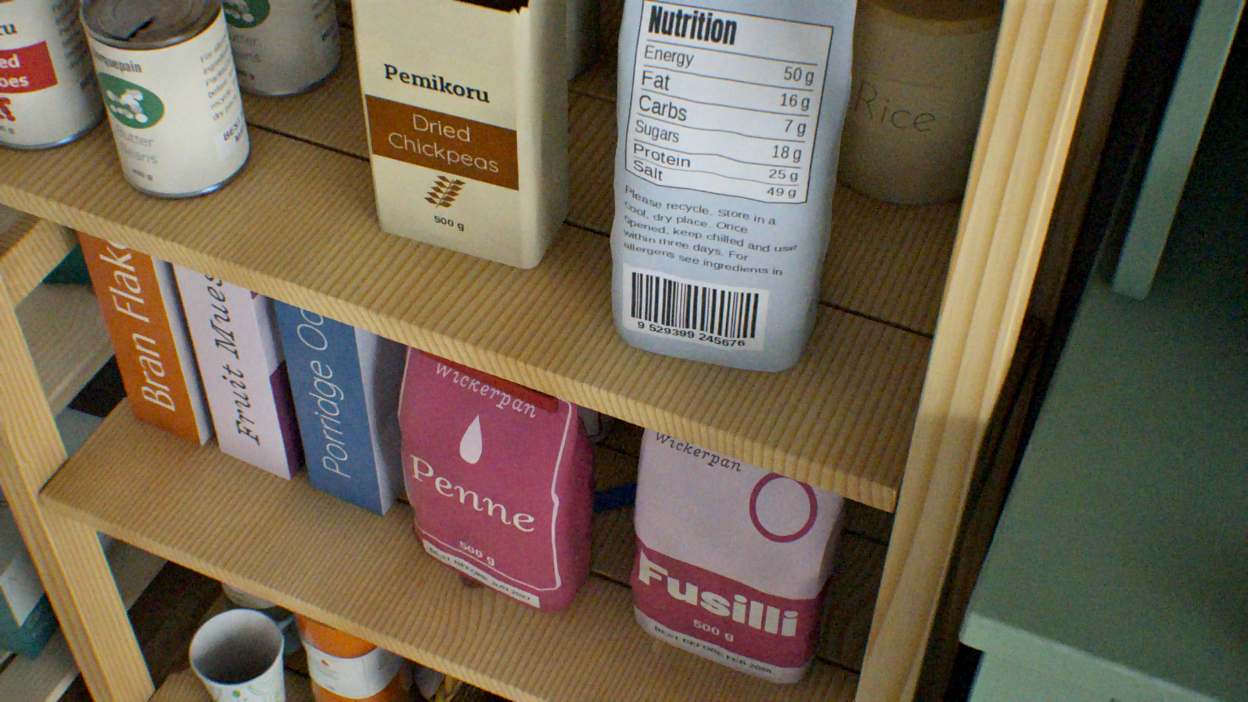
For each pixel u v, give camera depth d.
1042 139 0.616
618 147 0.771
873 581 1.161
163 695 1.469
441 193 0.880
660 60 0.745
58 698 1.508
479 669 1.108
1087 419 0.722
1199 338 0.757
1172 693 0.629
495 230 0.885
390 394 1.137
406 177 0.881
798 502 0.986
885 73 0.879
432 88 0.829
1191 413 0.725
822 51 0.731
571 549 1.099
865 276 0.899
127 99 0.888
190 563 1.177
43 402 1.182
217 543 1.178
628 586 1.161
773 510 0.993
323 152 0.968
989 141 0.627
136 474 1.221
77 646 1.368
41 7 0.906
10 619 1.474
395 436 1.169
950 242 0.919
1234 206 0.822
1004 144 0.625
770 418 0.827
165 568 1.736
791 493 0.986
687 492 1.011
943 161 0.916
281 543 1.179
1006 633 0.648
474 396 1.039
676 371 0.849
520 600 1.141
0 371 1.124
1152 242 0.749
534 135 0.838
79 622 1.330
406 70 0.826
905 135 0.902
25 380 1.153
